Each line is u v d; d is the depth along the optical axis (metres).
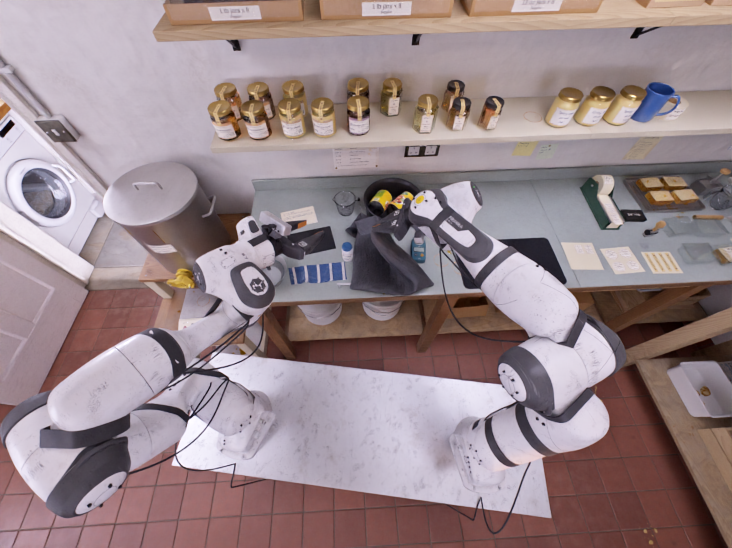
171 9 0.718
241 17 0.740
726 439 1.432
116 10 0.875
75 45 0.941
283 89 1.004
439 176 1.441
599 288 1.195
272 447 1.045
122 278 2.266
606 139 1.331
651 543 1.483
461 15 0.765
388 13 0.748
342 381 1.155
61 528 1.527
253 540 1.499
